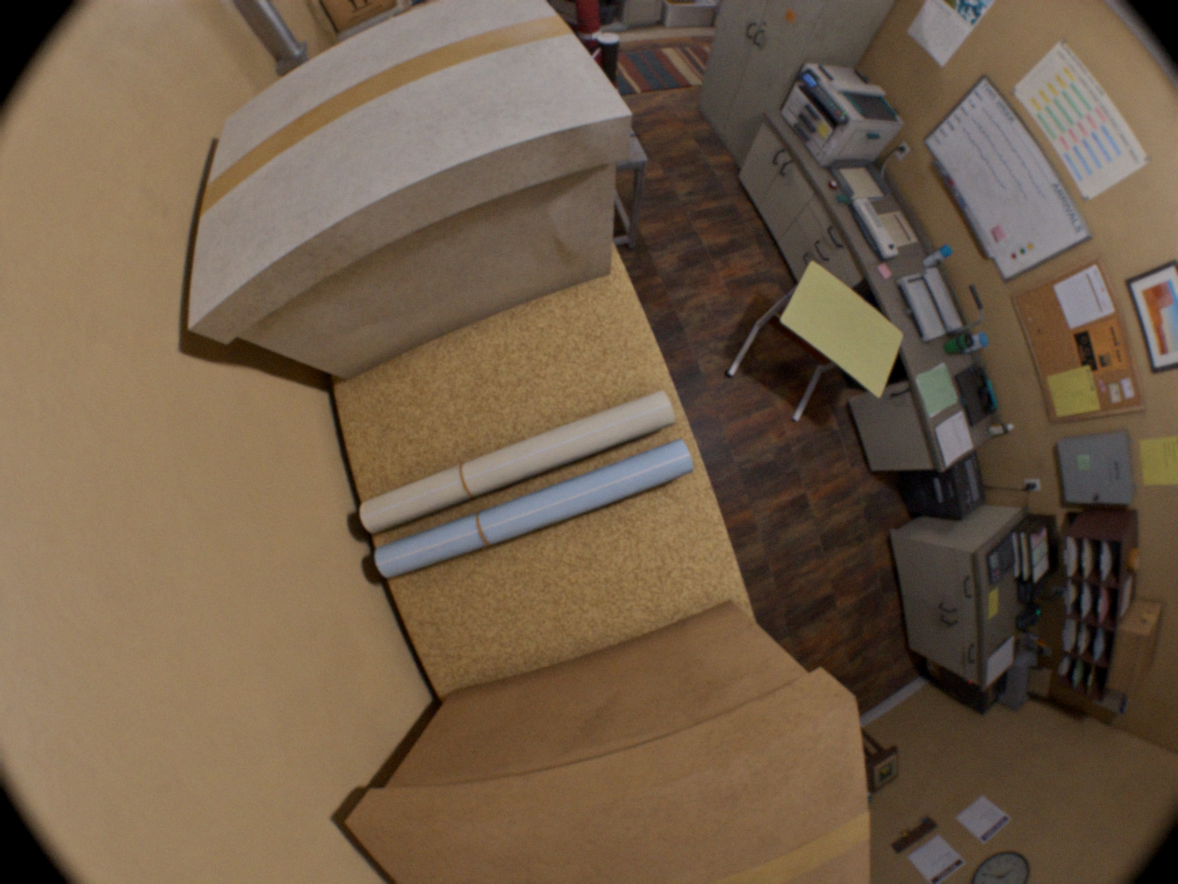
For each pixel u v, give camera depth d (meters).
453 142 0.220
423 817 0.194
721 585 0.461
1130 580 0.635
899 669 2.218
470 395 0.477
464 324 0.476
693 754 0.210
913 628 2.068
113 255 0.138
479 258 0.353
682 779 0.191
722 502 2.313
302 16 0.416
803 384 2.366
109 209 0.121
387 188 0.218
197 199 0.243
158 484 0.185
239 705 0.186
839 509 2.309
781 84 1.590
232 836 0.103
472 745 0.304
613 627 0.457
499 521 0.424
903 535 2.080
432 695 0.465
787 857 0.182
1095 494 0.898
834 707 0.195
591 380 0.478
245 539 0.270
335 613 0.359
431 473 0.470
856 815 0.185
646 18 2.498
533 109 0.222
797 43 1.271
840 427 2.347
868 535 2.296
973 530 1.616
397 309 0.376
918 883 0.704
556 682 0.400
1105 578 0.751
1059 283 0.901
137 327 0.176
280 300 0.257
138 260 0.170
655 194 2.461
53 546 0.075
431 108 0.224
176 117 0.173
